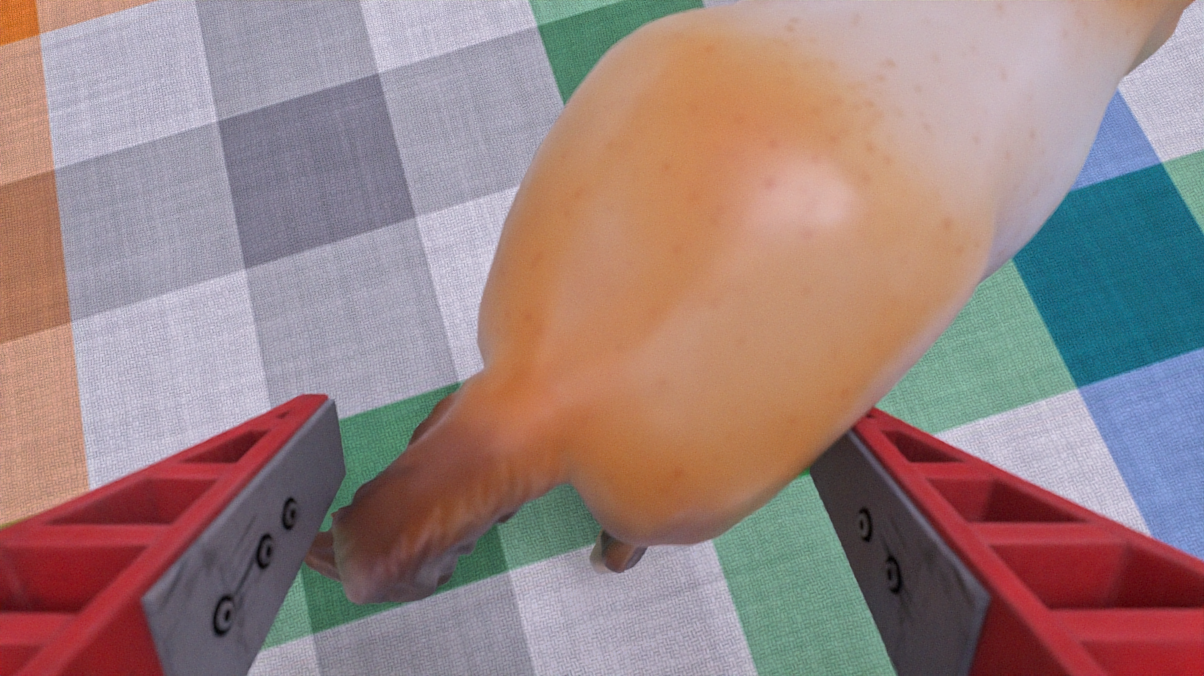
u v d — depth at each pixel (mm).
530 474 77
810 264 67
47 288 208
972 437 184
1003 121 74
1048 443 183
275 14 230
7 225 215
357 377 197
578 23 223
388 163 214
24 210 216
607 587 179
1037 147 78
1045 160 79
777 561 179
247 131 219
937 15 75
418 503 80
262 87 223
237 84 224
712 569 179
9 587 69
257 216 211
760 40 72
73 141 221
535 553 182
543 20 224
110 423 197
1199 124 204
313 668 178
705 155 69
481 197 209
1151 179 200
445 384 195
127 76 227
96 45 230
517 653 176
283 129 219
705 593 177
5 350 204
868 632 173
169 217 213
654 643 175
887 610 82
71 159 220
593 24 223
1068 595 72
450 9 227
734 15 76
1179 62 209
